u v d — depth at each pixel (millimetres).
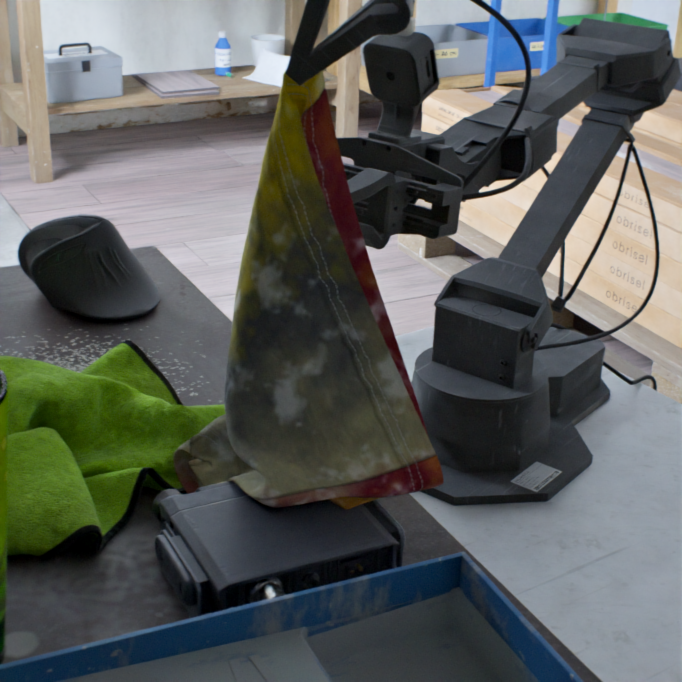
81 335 941
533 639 551
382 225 848
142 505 727
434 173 860
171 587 655
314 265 664
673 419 1218
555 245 1128
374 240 840
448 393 1077
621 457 1146
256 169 4044
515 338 1068
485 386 1091
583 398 1234
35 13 3628
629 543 1017
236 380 687
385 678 590
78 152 4161
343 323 674
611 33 1156
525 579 967
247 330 681
